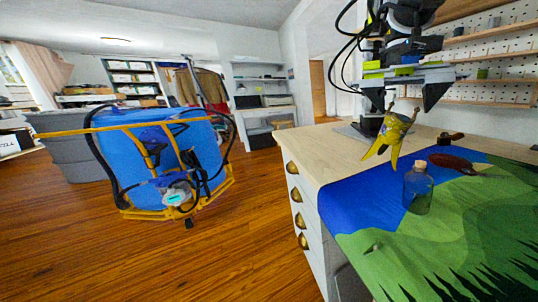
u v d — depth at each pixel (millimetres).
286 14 1907
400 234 202
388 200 263
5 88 2479
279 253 841
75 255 847
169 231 981
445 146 489
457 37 535
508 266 165
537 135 484
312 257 625
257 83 2492
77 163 1442
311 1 1402
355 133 610
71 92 3172
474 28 511
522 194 272
